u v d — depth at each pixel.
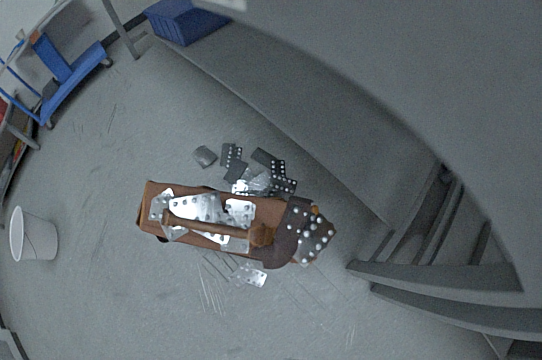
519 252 0.054
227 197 0.380
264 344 0.542
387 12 0.052
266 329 0.561
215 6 0.116
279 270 0.628
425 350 0.492
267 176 0.720
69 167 0.743
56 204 0.673
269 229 0.348
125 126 0.811
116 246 0.632
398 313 0.564
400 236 0.505
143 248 0.637
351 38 0.075
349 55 0.084
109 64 0.975
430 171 0.548
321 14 0.074
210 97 0.849
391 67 0.071
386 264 0.402
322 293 0.602
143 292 0.582
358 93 0.638
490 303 0.114
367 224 0.675
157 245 0.643
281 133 0.786
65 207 0.671
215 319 0.568
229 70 0.669
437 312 0.266
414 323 0.543
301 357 0.524
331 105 0.616
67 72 0.775
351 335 0.547
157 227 0.366
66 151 0.777
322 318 0.573
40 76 0.684
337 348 0.532
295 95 0.627
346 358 0.516
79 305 0.521
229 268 0.627
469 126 0.058
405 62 0.064
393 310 0.570
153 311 0.561
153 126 0.804
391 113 0.615
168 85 0.886
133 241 0.643
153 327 0.539
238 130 0.790
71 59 0.883
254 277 0.619
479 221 0.490
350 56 0.084
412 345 0.510
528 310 0.072
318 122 0.594
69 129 0.830
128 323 0.532
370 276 0.443
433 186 0.721
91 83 0.958
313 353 0.529
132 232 0.654
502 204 0.058
